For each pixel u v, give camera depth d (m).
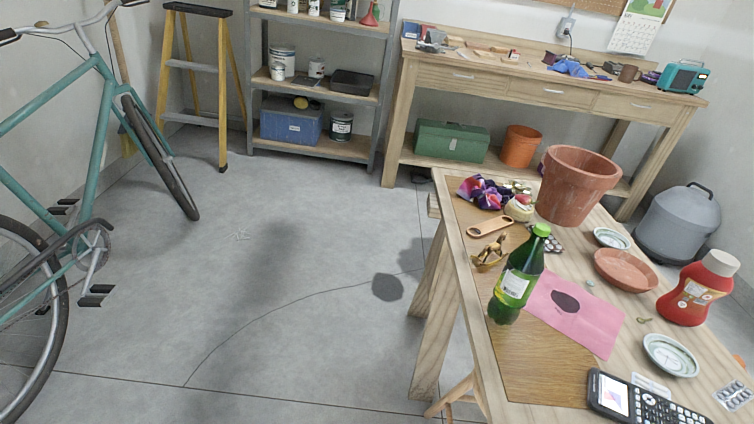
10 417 1.105
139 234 1.889
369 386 1.403
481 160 2.635
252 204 2.238
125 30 2.112
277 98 2.772
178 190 1.654
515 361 0.690
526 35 2.589
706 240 2.385
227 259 1.836
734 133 2.299
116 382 1.279
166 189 2.236
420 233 2.244
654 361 0.713
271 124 2.628
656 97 2.188
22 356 1.302
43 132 1.665
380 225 2.251
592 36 2.576
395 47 2.663
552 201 1.085
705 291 0.771
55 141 1.739
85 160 1.951
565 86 2.209
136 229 1.915
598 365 0.709
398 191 2.610
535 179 2.574
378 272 1.916
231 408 1.266
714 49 2.516
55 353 1.255
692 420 0.617
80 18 1.777
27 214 1.643
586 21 2.528
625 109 2.267
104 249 1.430
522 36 2.593
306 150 2.676
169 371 1.338
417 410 1.354
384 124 2.969
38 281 1.568
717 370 0.742
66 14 1.693
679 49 2.596
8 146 1.506
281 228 2.093
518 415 0.607
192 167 2.479
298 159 2.781
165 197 2.170
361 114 2.933
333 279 1.830
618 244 1.056
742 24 2.341
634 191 2.562
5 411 1.100
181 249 1.846
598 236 1.073
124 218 1.971
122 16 2.069
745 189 2.186
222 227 2.027
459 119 2.925
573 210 1.065
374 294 1.788
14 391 1.205
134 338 1.422
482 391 0.644
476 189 1.129
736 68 2.343
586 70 2.439
